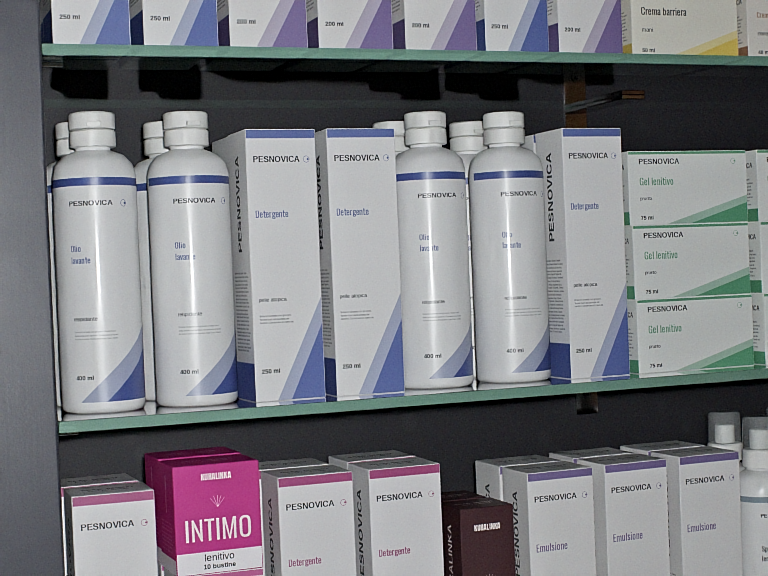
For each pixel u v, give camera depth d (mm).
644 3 1115
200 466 996
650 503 1127
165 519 1013
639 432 1420
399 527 1048
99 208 972
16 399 901
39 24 907
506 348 1087
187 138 1006
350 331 1036
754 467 1180
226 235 1012
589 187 1108
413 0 1043
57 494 910
